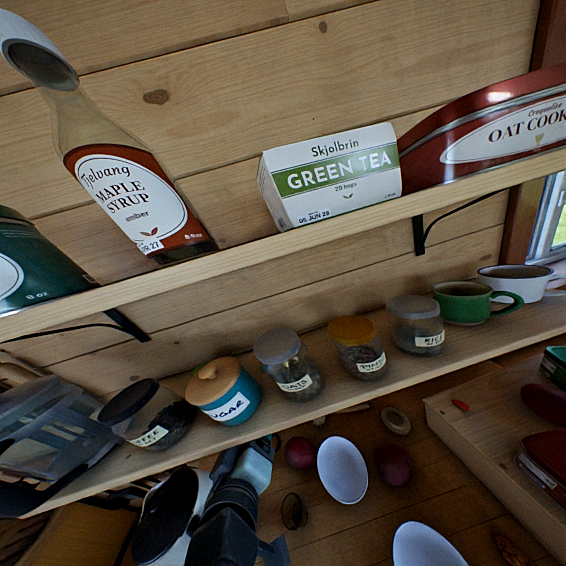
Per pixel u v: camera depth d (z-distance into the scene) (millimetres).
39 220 254
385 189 148
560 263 570
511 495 269
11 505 170
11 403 204
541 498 226
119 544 583
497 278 313
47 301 148
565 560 234
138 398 227
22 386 233
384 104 264
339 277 382
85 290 172
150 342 372
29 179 234
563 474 197
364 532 319
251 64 224
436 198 136
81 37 193
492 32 250
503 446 279
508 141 145
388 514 331
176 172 257
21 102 206
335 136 124
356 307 426
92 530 549
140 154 116
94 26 191
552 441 223
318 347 361
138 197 117
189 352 400
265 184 143
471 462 330
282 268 350
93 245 279
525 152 151
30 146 222
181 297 341
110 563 548
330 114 259
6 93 203
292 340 233
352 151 130
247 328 399
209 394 221
